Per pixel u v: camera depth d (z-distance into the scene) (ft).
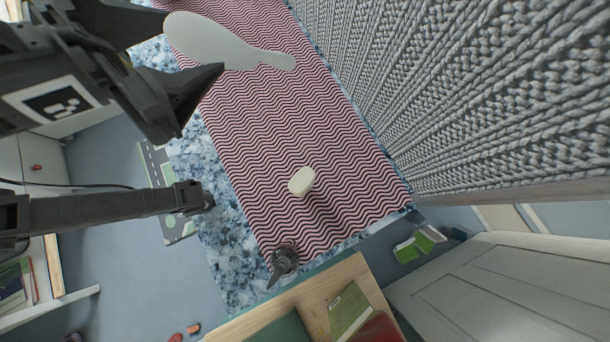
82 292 3.748
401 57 1.261
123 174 4.621
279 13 2.420
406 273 4.096
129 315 3.935
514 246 3.294
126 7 0.574
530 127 0.821
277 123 2.070
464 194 1.297
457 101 1.058
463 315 2.528
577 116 0.685
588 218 4.323
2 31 0.357
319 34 2.122
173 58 2.274
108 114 4.665
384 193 1.892
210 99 2.141
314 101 2.130
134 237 4.286
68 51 0.407
